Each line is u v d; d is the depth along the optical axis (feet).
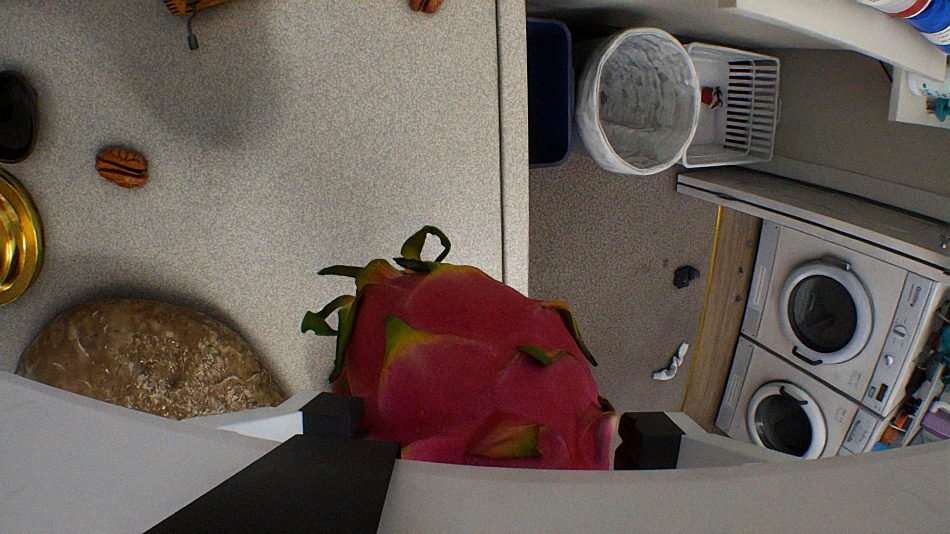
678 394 6.706
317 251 0.857
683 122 3.375
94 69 0.587
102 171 0.628
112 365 0.600
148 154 0.674
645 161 3.428
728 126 5.210
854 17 0.986
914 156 3.118
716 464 0.238
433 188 0.905
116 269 0.709
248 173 0.758
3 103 0.520
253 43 0.685
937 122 2.354
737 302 6.539
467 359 0.341
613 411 0.337
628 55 3.543
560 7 3.026
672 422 0.290
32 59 0.531
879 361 4.462
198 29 0.640
